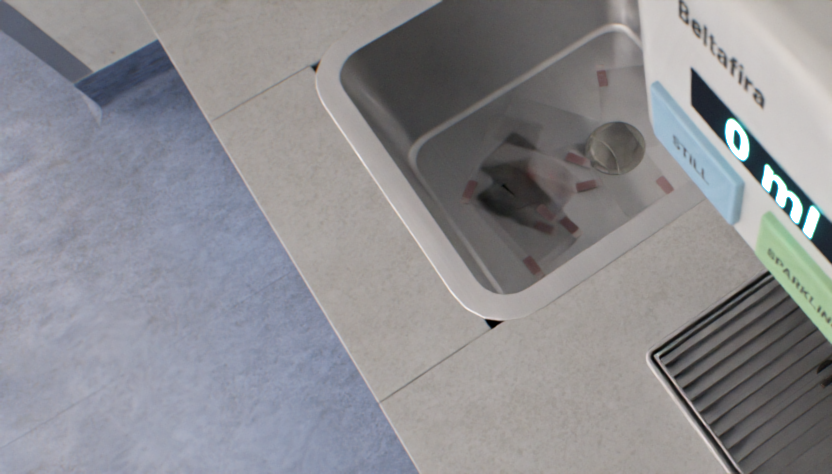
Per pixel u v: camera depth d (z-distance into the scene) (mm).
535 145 889
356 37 761
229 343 1633
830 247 244
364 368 644
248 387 1597
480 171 882
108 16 1690
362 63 771
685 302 647
